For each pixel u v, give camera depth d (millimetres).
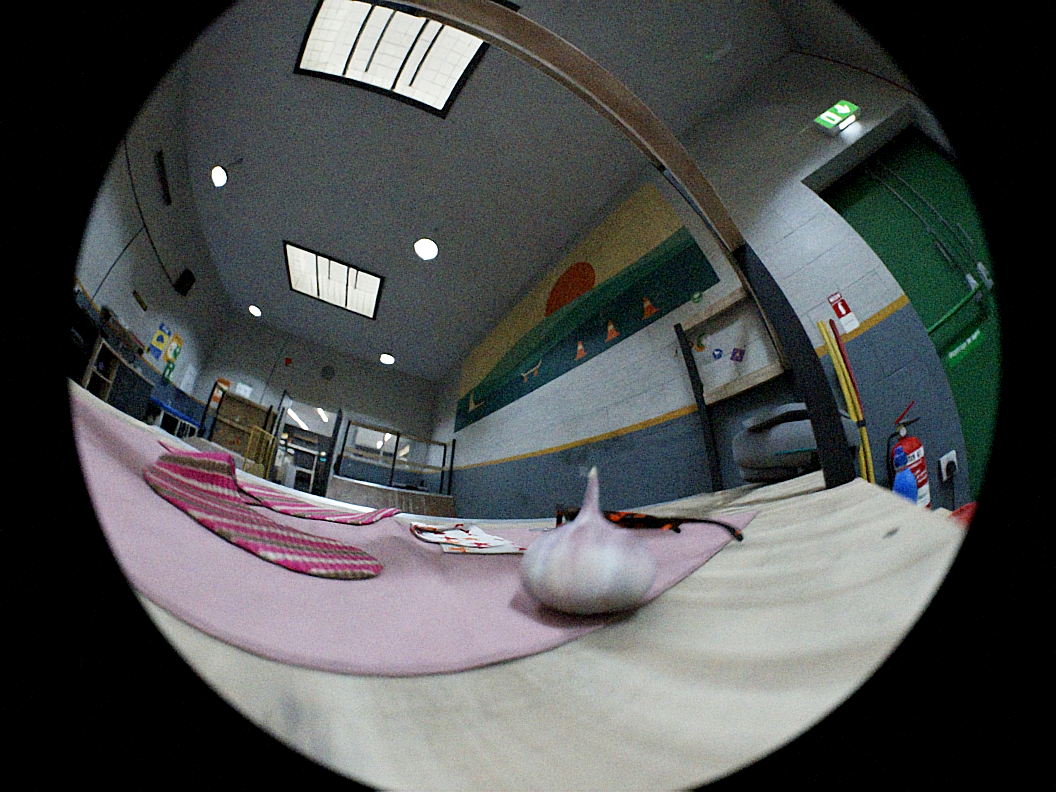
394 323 4535
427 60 1432
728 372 1114
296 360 4642
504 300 4058
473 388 4154
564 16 927
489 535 274
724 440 1025
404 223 2776
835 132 510
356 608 53
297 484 5479
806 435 454
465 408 4195
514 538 276
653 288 1713
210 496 72
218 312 3140
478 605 79
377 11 746
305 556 74
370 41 1052
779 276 956
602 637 54
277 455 3795
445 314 4343
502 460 2689
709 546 142
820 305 749
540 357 2713
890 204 402
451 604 73
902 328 366
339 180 2114
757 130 1062
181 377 2070
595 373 1962
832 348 600
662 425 1353
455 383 5183
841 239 642
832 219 677
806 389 238
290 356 4570
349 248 2992
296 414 6624
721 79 1151
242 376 3607
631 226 2101
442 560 147
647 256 1843
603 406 1786
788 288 906
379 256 3182
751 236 1125
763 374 904
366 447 4937
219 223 1935
